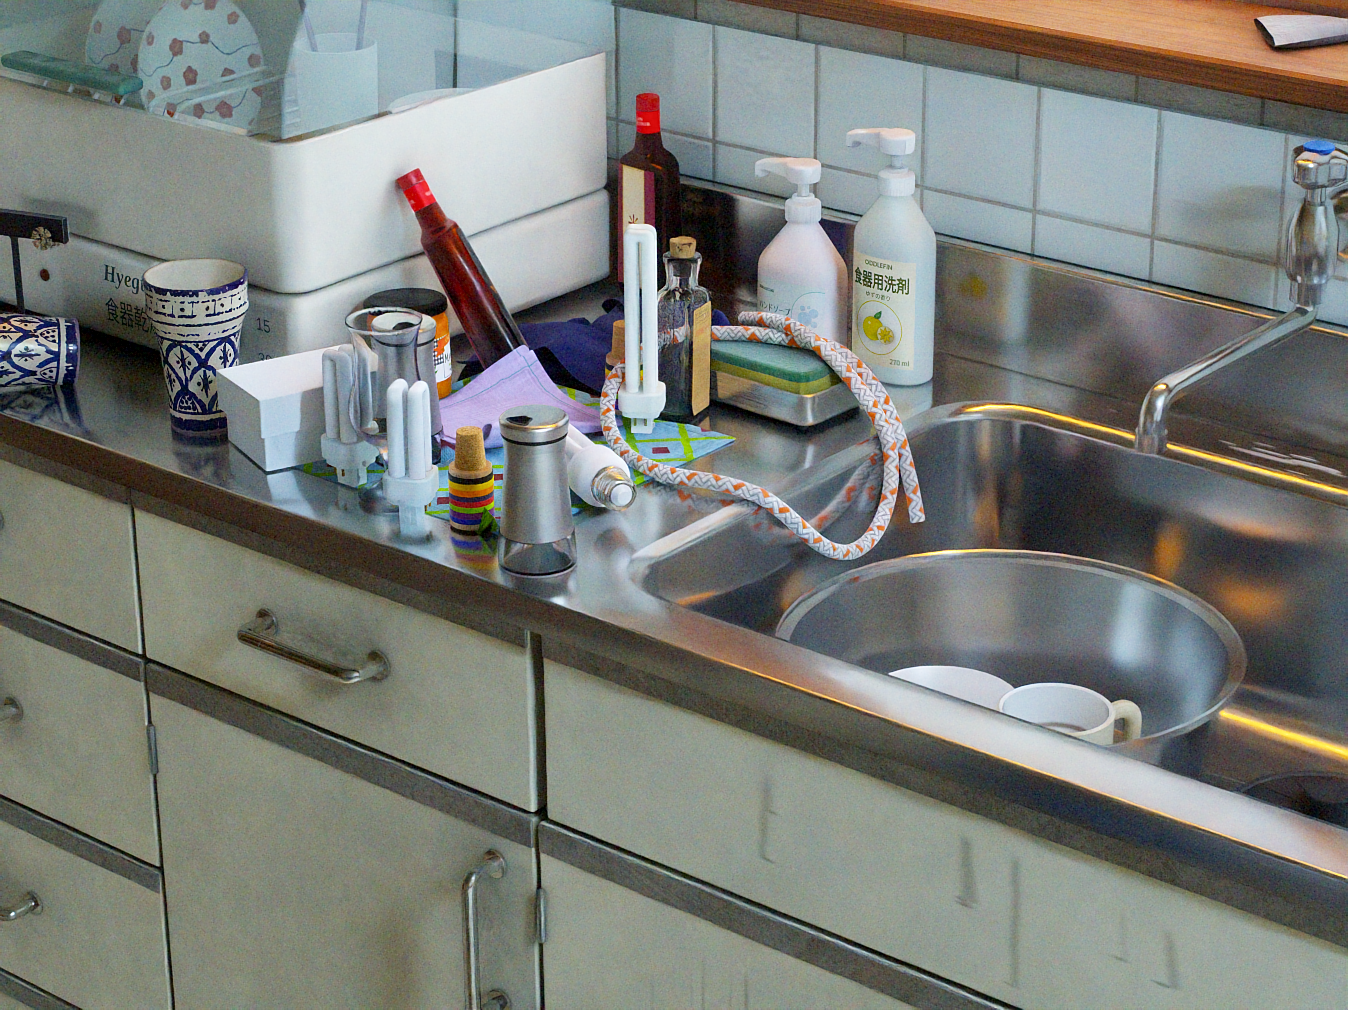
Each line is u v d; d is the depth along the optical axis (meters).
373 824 2.252
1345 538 2.213
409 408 2.124
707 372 2.352
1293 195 2.248
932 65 2.425
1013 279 2.416
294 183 2.315
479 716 2.138
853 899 1.959
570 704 2.075
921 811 1.897
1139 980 1.826
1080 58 2.305
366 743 2.229
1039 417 2.361
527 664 2.090
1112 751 1.838
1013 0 2.402
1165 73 2.261
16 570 2.448
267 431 2.232
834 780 1.937
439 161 2.431
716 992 2.069
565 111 2.536
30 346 2.386
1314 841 1.731
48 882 2.558
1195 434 2.313
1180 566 2.313
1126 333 2.362
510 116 2.484
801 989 2.014
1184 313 2.323
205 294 2.273
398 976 2.289
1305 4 2.362
